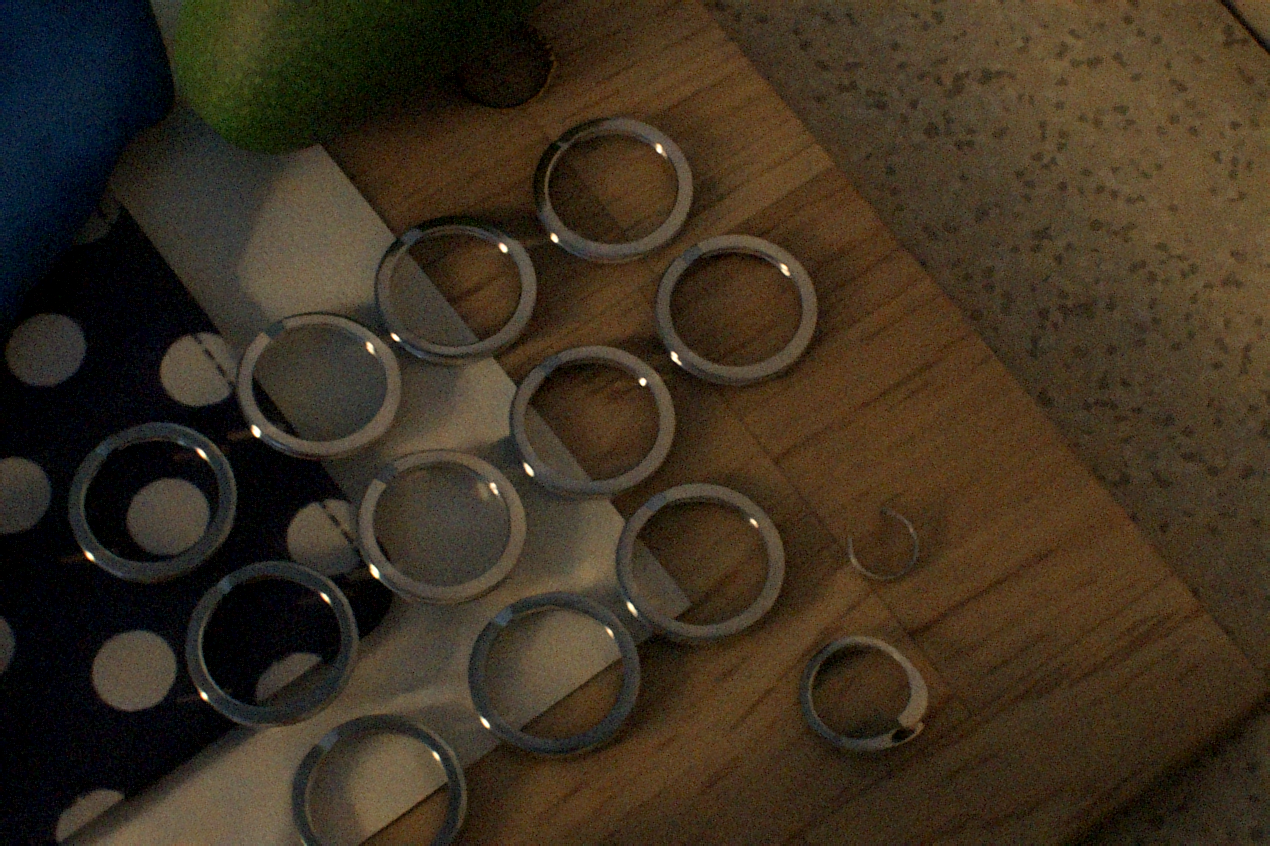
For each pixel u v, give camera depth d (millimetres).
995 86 573
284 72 521
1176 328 552
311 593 513
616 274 543
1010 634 514
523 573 518
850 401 532
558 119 557
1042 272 556
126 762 500
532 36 562
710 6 581
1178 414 544
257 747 505
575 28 565
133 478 522
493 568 514
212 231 546
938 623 515
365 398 532
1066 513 523
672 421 528
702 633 510
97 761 501
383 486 519
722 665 512
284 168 552
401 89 531
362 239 546
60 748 502
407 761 504
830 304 540
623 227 547
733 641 514
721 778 503
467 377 534
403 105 558
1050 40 578
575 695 510
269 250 545
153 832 499
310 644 509
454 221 544
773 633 514
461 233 545
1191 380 547
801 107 571
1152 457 541
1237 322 552
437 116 557
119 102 543
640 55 562
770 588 514
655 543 521
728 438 529
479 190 550
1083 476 526
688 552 520
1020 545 521
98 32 558
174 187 550
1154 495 538
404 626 514
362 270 543
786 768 504
